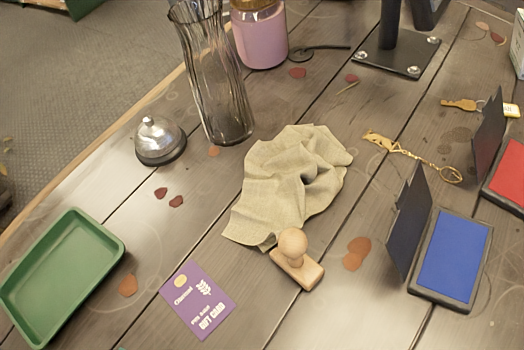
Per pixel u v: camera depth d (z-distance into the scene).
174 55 2.371
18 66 2.666
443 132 0.535
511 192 0.444
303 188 0.464
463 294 0.384
